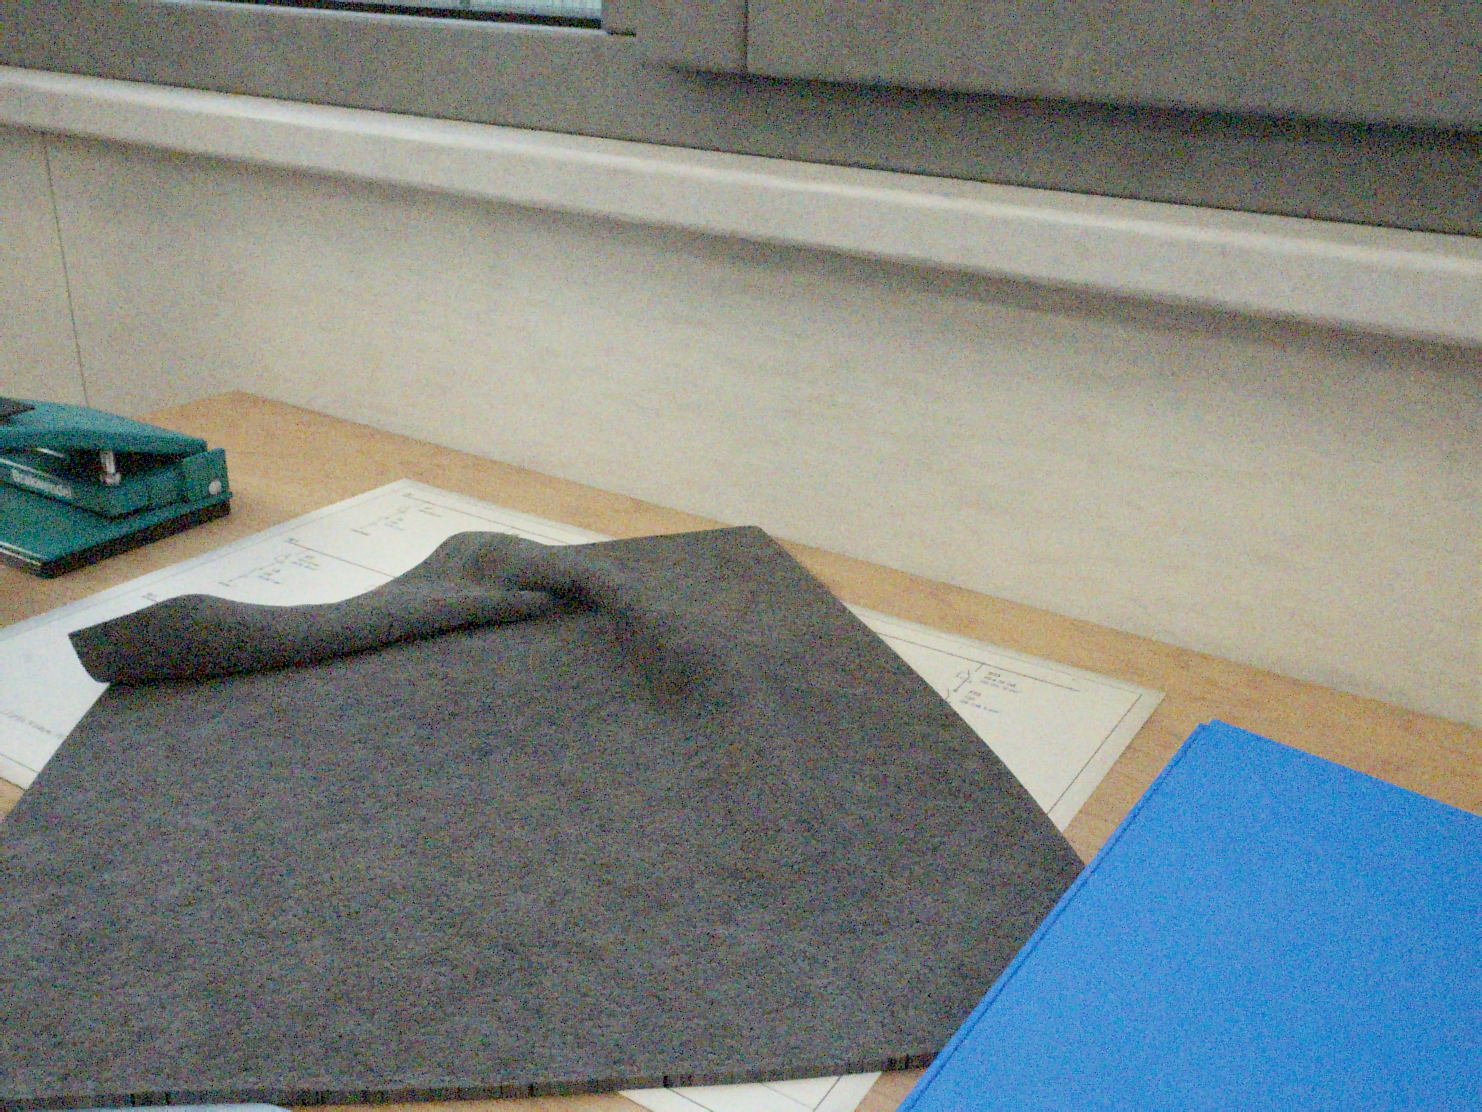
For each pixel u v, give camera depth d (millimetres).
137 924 407
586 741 508
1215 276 521
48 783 471
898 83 596
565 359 755
